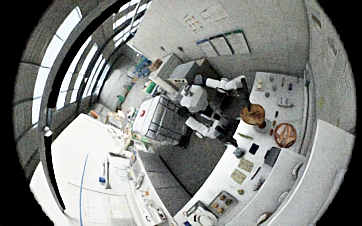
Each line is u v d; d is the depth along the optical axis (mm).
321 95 174
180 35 1206
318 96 214
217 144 1901
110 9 241
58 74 189
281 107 665
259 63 919
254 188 512
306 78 342
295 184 50
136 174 1944
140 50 2234
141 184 1536
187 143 2444
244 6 400
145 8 6022
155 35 1407
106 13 243
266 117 757
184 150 2400
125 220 713
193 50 1433
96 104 13521
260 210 183
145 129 1806
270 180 237
